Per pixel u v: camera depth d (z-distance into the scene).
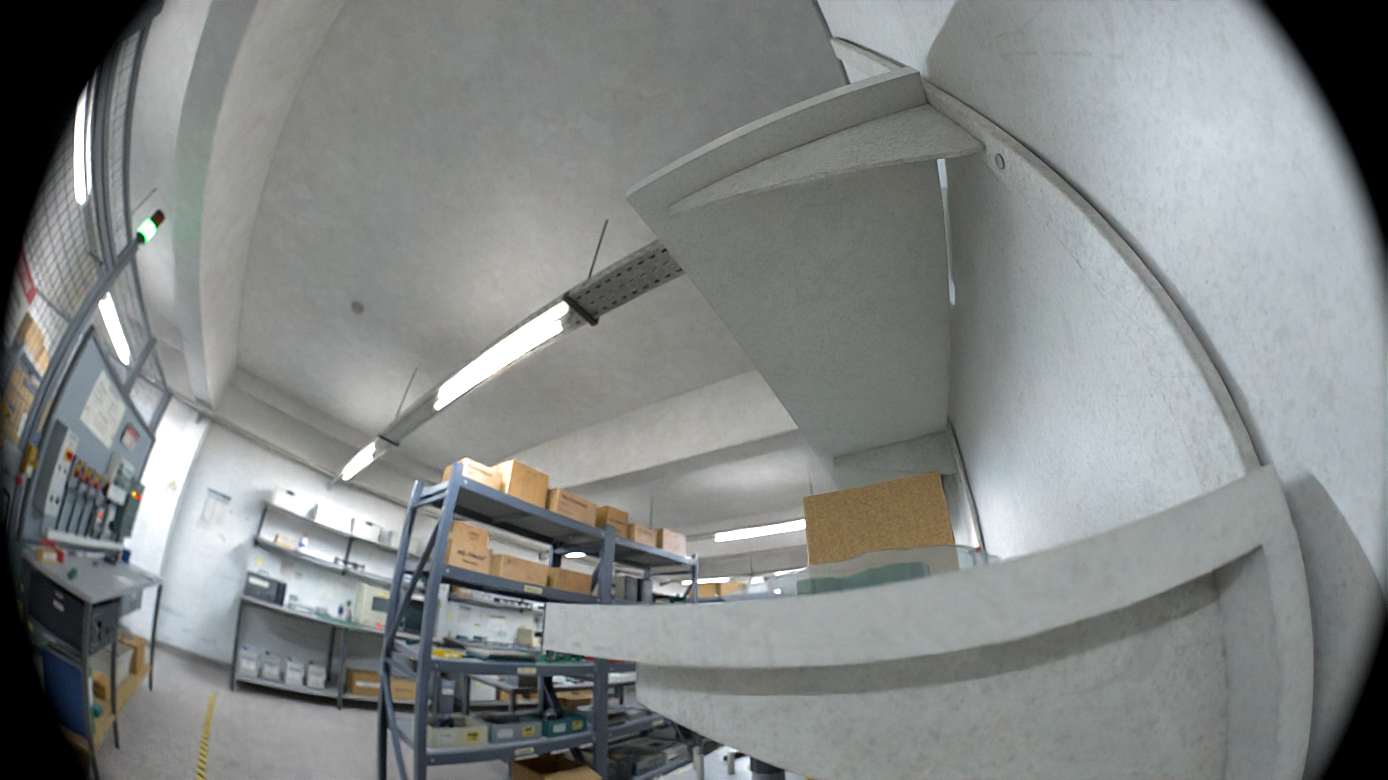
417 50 0.862
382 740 1.257
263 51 0.377
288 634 2.389
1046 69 0.086
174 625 1.245
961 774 0.075
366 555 3.536
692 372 2.954
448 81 1.029
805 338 0.469
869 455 0.741
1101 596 0.060
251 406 2.553
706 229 0.335
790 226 0.330
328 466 3.351
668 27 0.984
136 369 0.680
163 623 1.134
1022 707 0.076
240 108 0.488
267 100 0.612
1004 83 0.122
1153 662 0.056
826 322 0.443
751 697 0.120
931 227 0.314
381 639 3.357
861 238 0.336
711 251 0.358
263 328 2.025
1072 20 0.053
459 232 1.737
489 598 4.719
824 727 0.104
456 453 4.205
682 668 0.137
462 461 1.912
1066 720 0.066
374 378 2.819
